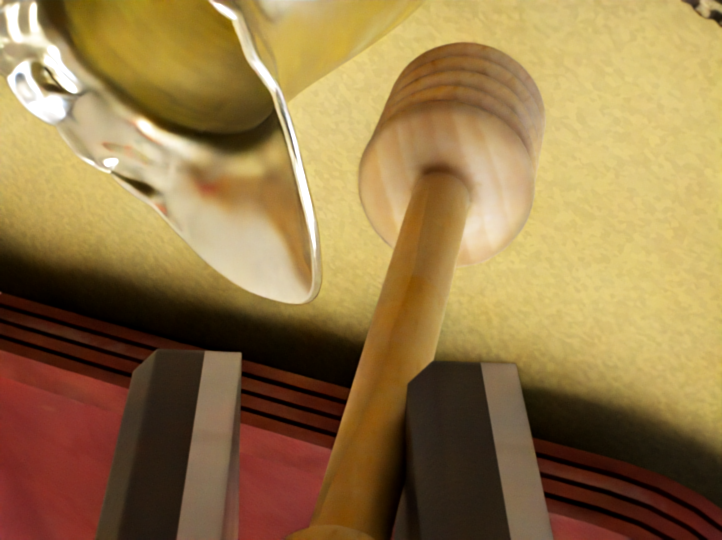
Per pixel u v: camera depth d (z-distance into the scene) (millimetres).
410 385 140
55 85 301
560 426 454
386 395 145
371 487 132
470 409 133
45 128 477
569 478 419
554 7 350
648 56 347
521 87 205
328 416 455
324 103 409
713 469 434
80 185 489
